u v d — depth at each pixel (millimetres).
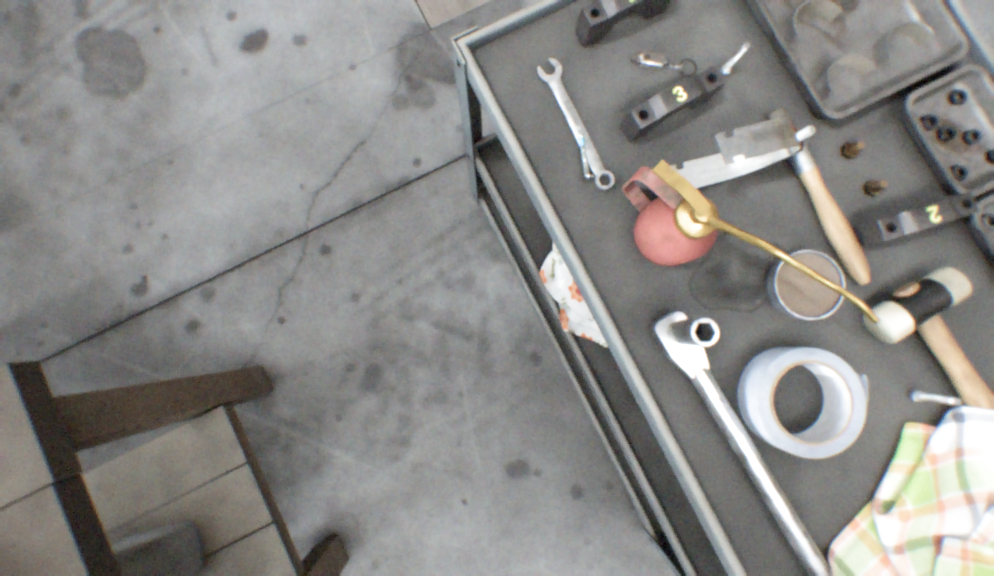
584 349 943
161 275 1432
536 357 1405
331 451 1379
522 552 1350
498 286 1427
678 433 586
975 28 621
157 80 1494
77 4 1520
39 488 600
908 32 629
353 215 1450
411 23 1512
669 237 543
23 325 1418
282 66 1498
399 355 1407
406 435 1384
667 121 626
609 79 632
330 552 1268
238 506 1083
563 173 620
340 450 1380
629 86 631
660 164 498
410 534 1356
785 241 610
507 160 982
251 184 1460
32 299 1426
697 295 603
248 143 1473
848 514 576
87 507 630
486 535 1355
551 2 627
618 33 639
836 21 636
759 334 598
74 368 1405
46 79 1495
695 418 588
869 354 595
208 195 1457
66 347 1411
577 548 1351
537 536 1355
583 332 941
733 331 599
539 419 1387
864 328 599
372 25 1511
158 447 1097
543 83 632
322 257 1437
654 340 598
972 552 564
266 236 1444
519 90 631
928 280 577
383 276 1431
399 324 1416
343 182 1460
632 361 579
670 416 588
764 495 558
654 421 574
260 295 1425
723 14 641
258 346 1410
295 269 1433
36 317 1420
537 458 1376
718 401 564
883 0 639
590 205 615
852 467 582
